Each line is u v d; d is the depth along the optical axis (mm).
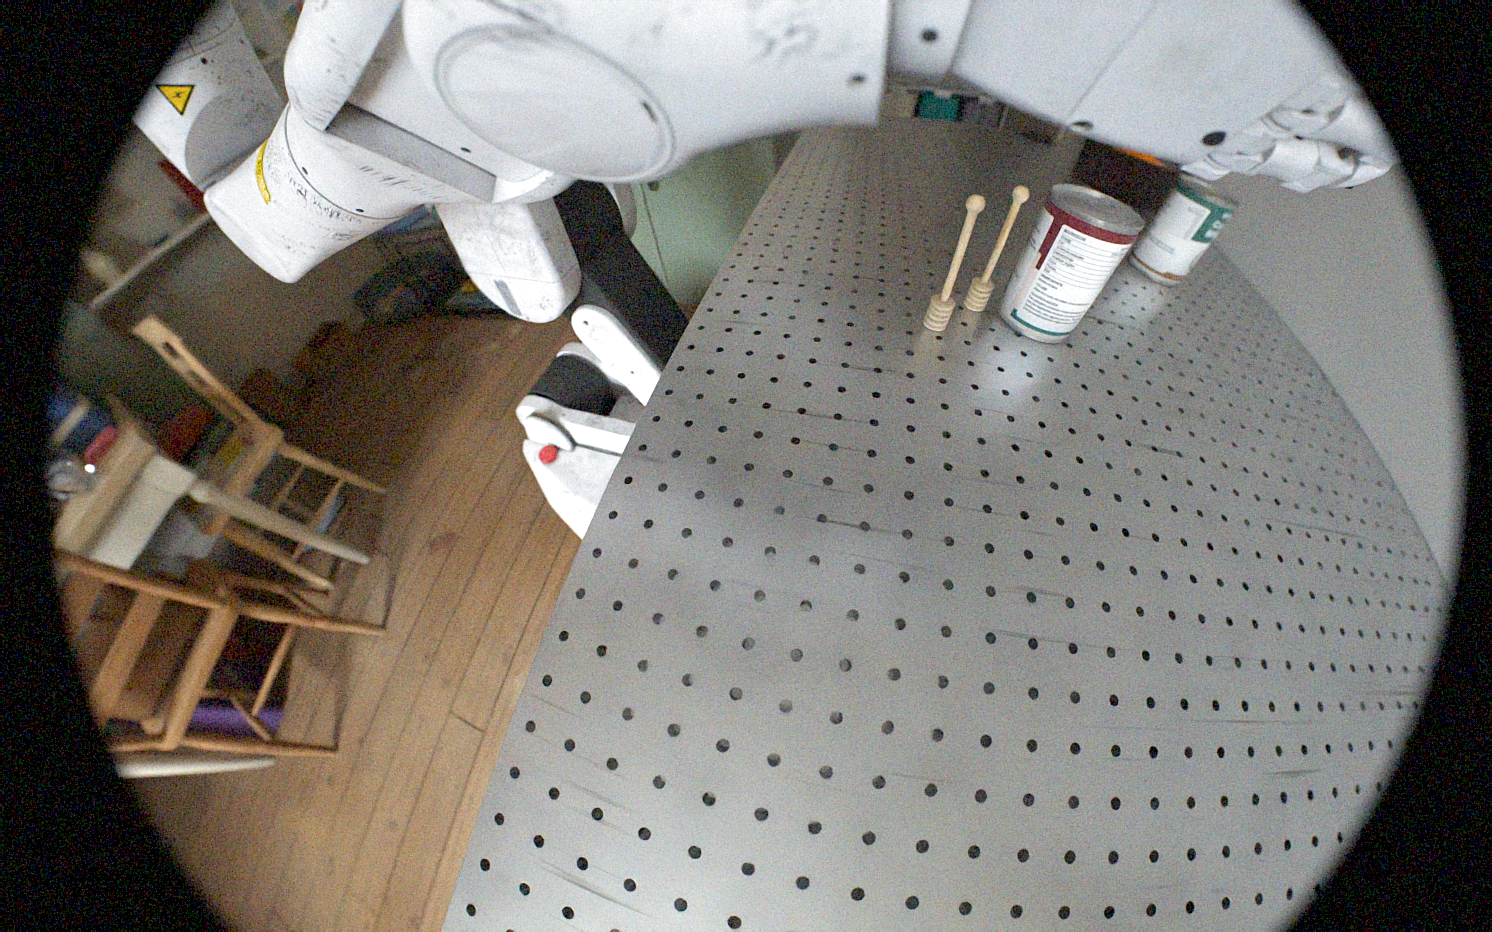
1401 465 159
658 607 189
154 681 349
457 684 811
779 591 189
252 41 784
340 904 481
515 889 116
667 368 282
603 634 182
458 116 66
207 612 481
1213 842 94
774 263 353
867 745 148
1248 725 117
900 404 248
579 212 371
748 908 114
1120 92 54
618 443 680
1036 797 125
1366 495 166
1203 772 113
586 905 114
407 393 1456
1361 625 123
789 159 537
